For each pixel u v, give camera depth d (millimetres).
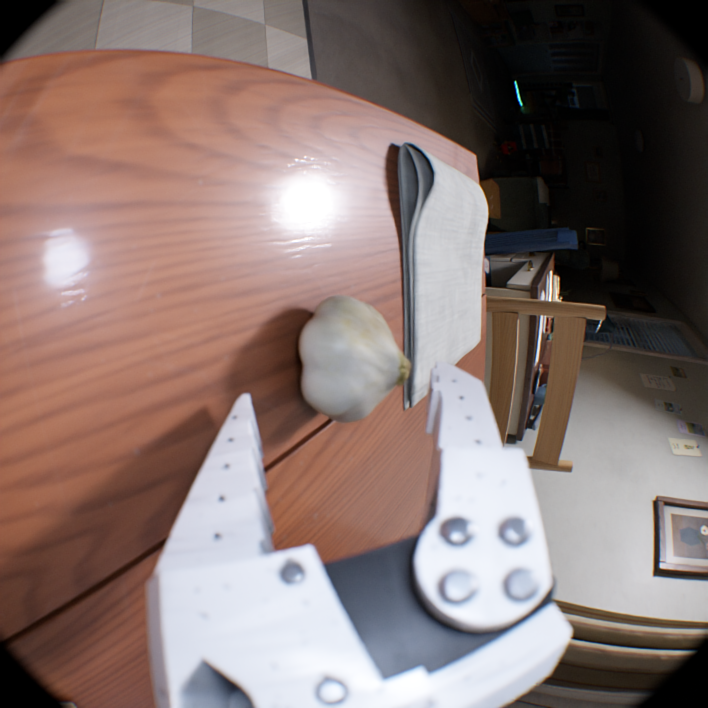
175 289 86
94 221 62
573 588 534
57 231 54
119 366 75
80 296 63
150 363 82
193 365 94
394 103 1447
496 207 2690
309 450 144
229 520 57
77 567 60
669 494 652
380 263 170
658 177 2420
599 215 5211
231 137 89
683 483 657
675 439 850
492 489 51
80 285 63
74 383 64
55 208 52
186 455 94
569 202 5530
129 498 78
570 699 290
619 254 5226
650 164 2617
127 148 63
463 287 272
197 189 85
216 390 102
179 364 90
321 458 151
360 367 111
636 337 1890
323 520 159
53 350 58
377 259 167
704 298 1587
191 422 95
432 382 102
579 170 5088
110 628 64
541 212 2497
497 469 55
